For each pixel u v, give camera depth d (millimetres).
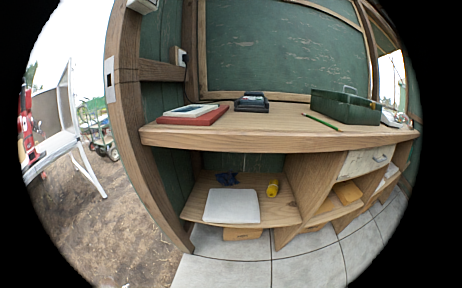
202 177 724
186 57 513
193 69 608
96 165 1352
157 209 326
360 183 394
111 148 1471
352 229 351
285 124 257
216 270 419
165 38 423
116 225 597
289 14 463
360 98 202
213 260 495
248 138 223
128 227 627
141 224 699
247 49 600
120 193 976
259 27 539
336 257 222
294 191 526
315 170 374
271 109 429
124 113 222
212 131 235
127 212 775
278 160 751
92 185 936
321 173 330
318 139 199
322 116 330
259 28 541
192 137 242
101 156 1633
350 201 342
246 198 508
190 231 607
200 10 530
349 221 353
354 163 230
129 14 155
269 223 399
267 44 569
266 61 605
